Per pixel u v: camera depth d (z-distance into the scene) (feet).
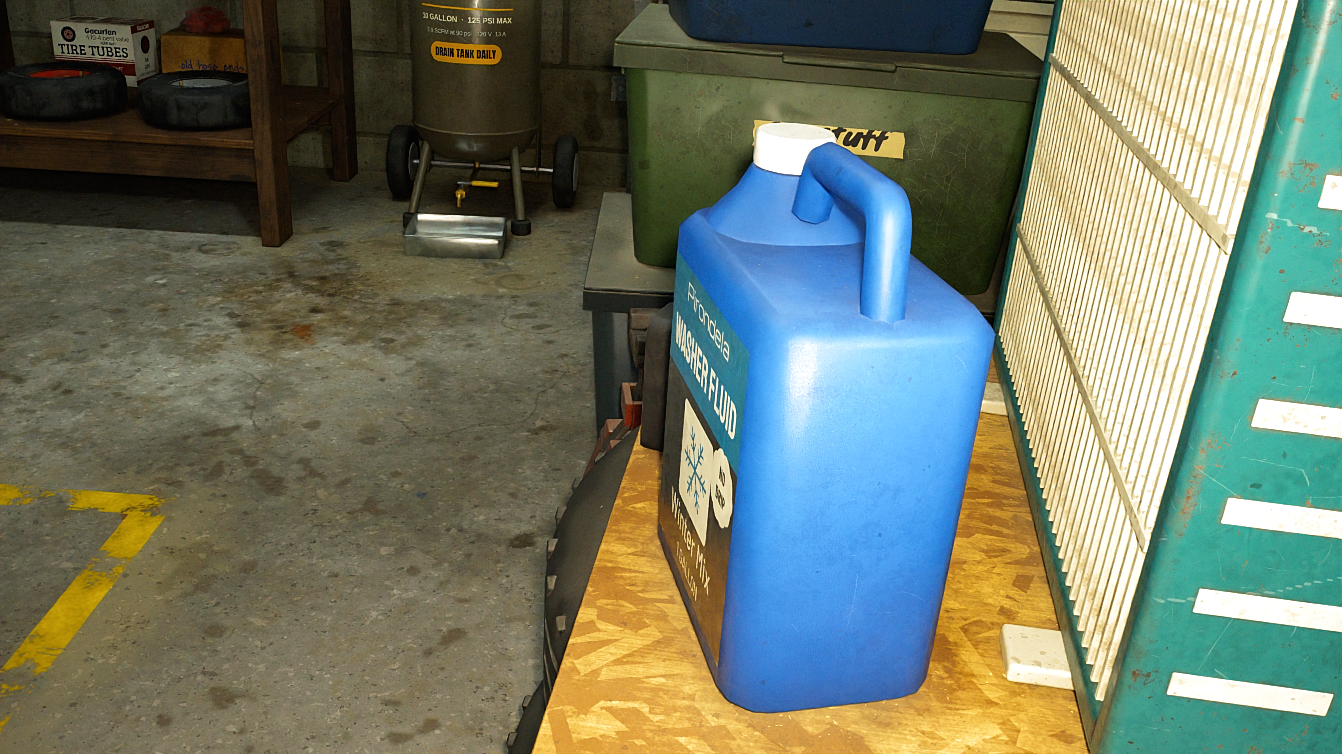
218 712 3.592
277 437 5.248
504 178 9.498
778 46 4.068
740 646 1.816
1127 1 2.166
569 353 6.340
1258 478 1.485
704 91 4.067
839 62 3.875
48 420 5.242
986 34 4.815
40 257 7.163
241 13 8.956
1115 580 1.803
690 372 1.992
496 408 5.668
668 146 4.179
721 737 1.831
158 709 3.583
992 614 2.185
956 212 4.203
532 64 7.968
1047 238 2.699
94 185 8.639
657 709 1.881
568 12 8.940
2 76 7.472
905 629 1.839
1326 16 1.251
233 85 7.551
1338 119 1.290
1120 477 1.807
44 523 4.478
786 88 4.035
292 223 8.097
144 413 5.370
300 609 4.103
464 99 7.789
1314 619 1.554
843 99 4.036
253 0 6.932
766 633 1.785
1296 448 1.460
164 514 4.600
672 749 1.799
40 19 8.989
